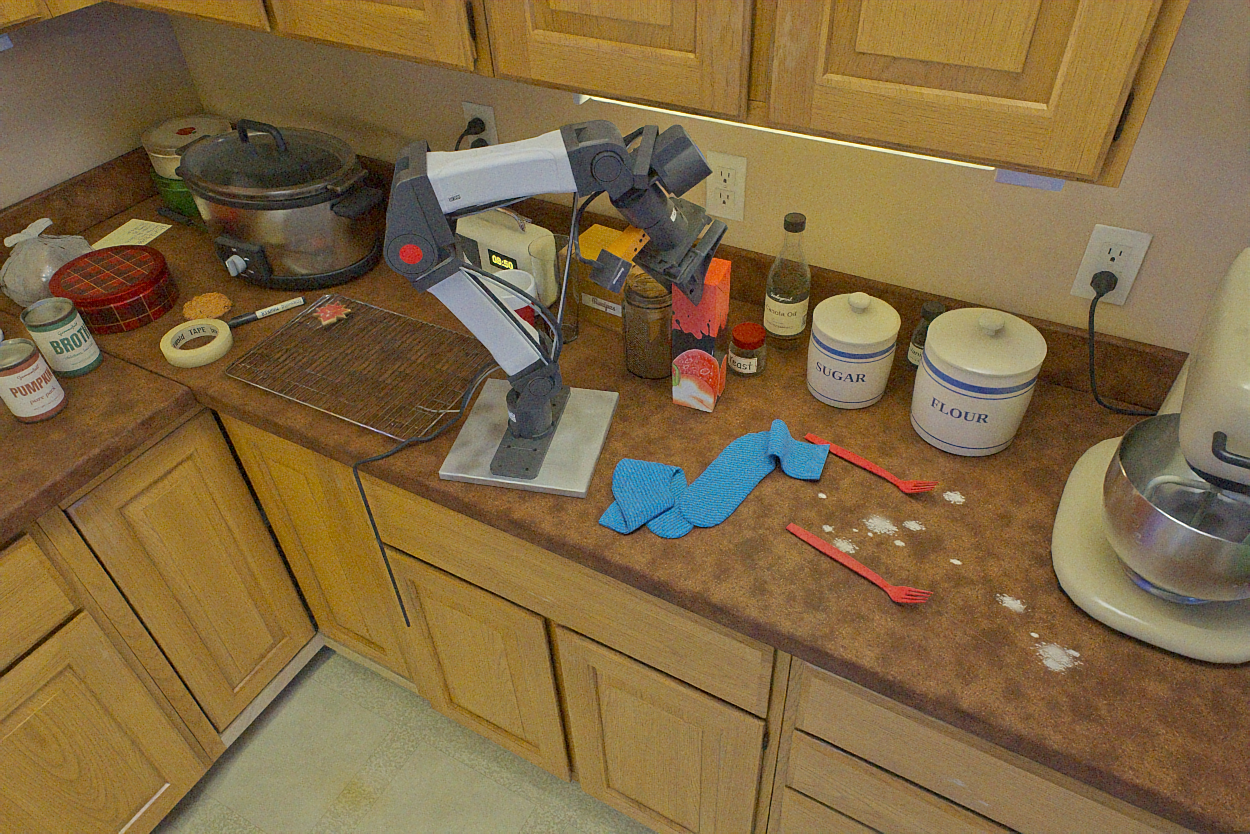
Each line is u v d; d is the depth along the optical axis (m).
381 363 1.466
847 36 0.898
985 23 0.826
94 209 1.845
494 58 1.149
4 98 1.664
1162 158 1.118
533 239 1.451
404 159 1.018
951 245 1.321
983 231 1.285
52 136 1.755
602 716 1.481
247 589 1.754
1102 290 1.206
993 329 1.166
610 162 1.001
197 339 1.537
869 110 0.925
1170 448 1.053
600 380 1.409
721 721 1.268
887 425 1.302
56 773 1.465
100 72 1.798
